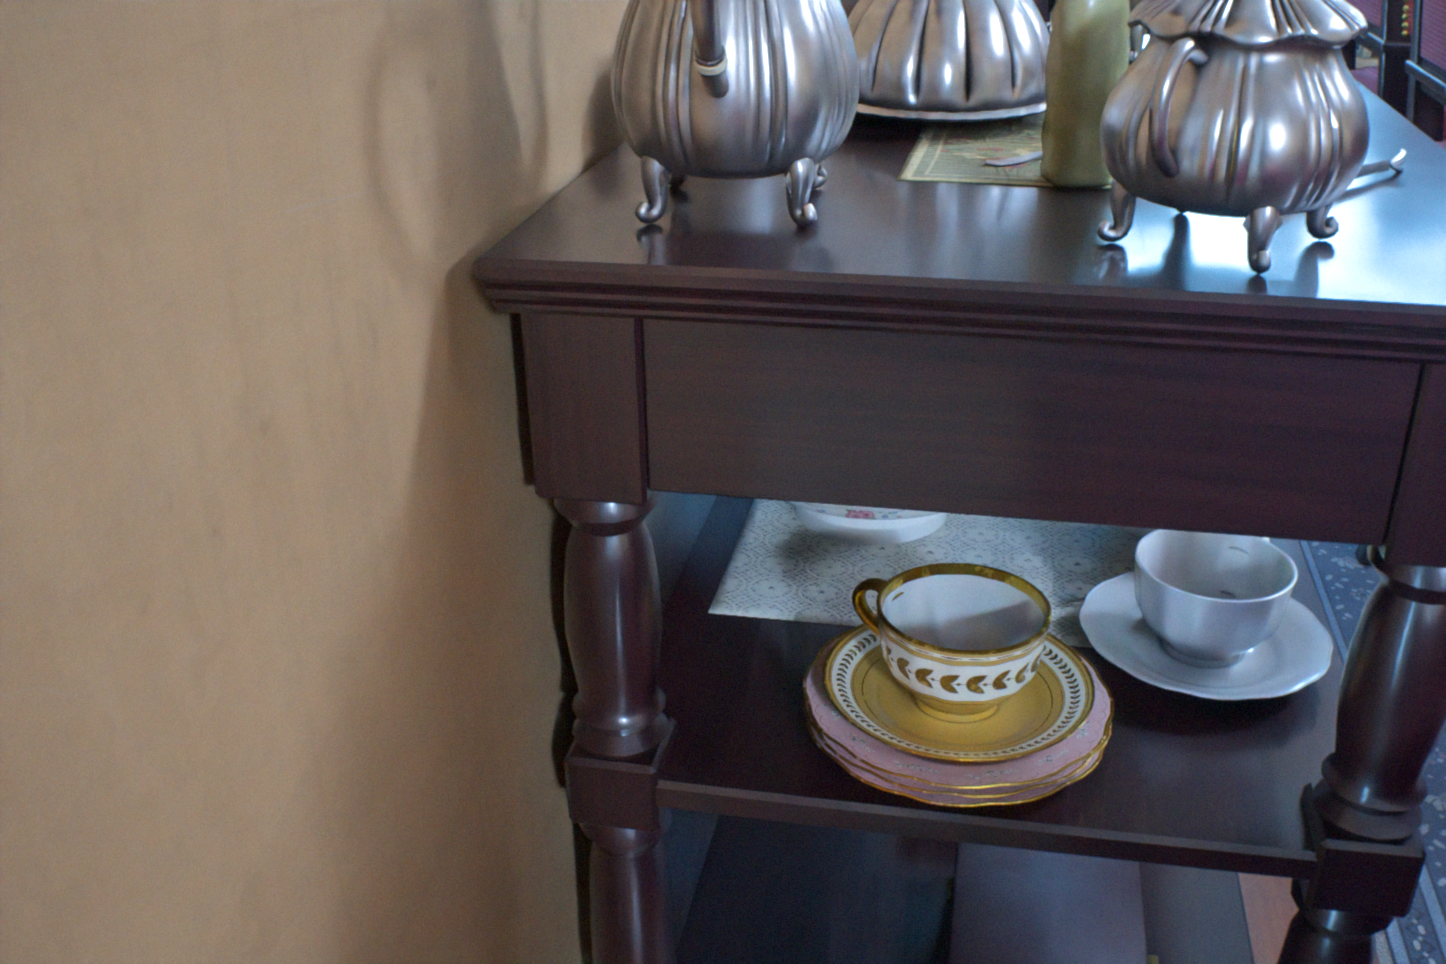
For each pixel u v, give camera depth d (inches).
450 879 24.67
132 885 14.93
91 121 13.31
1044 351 22.17
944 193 25.57
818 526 37.11
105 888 14.44
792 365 23.17
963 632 29.50
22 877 13.08
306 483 18.31
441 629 23.43
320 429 18.59
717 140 22.34
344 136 18.59
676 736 29.10
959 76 29.71
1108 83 24.80
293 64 17.08
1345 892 25.42
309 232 17.86
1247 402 21.84
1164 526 23.07
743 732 29.19
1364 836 24.84
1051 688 28.64
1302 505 22.41
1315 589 34.10
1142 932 36.87
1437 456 21.38
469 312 23.61
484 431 24.77
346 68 18.48
